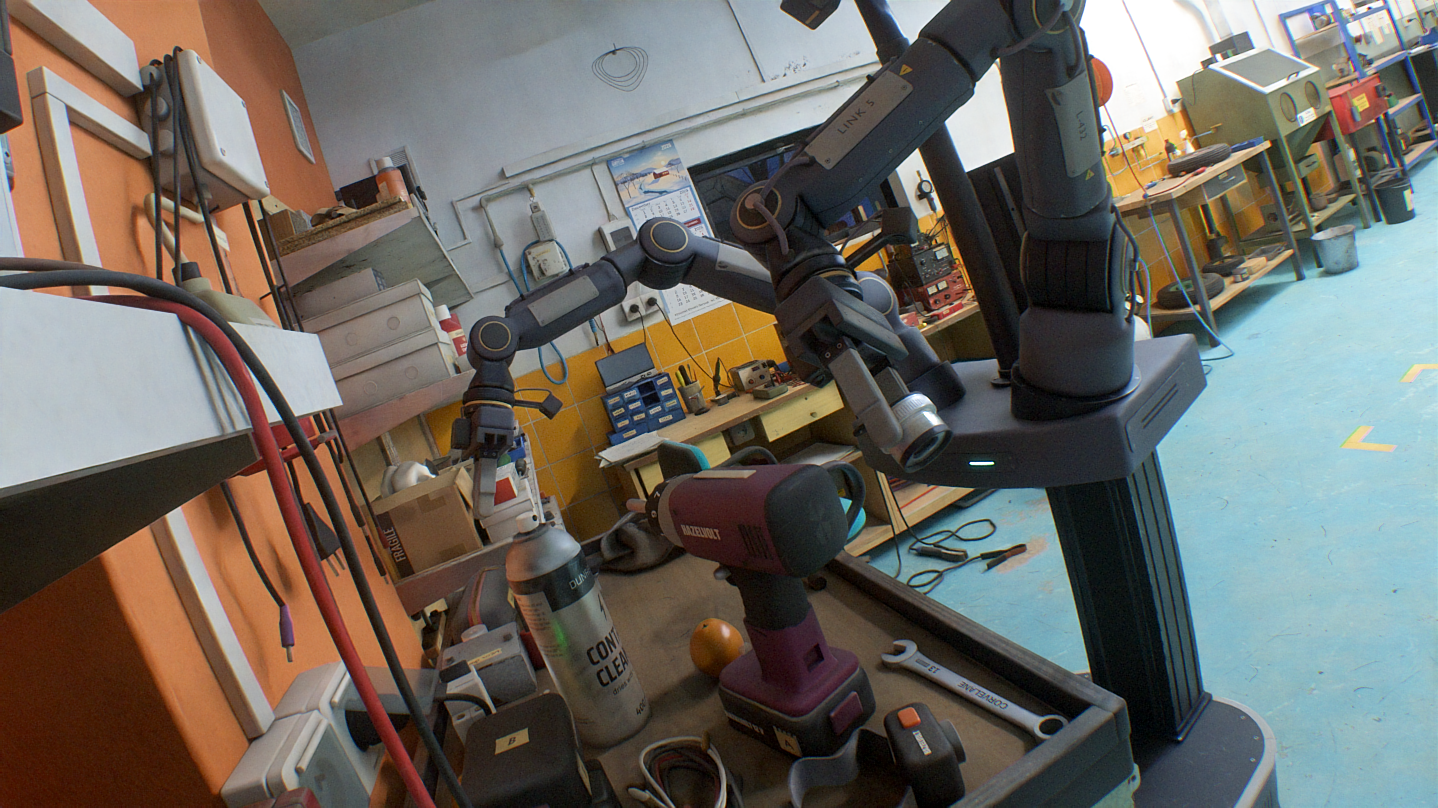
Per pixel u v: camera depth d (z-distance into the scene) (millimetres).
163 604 349
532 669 666
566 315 927
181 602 368
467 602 822
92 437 84
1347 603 1089
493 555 1144
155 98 533
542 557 502
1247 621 1234
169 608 353
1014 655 382
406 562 1133
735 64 3123
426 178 2848
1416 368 1686
